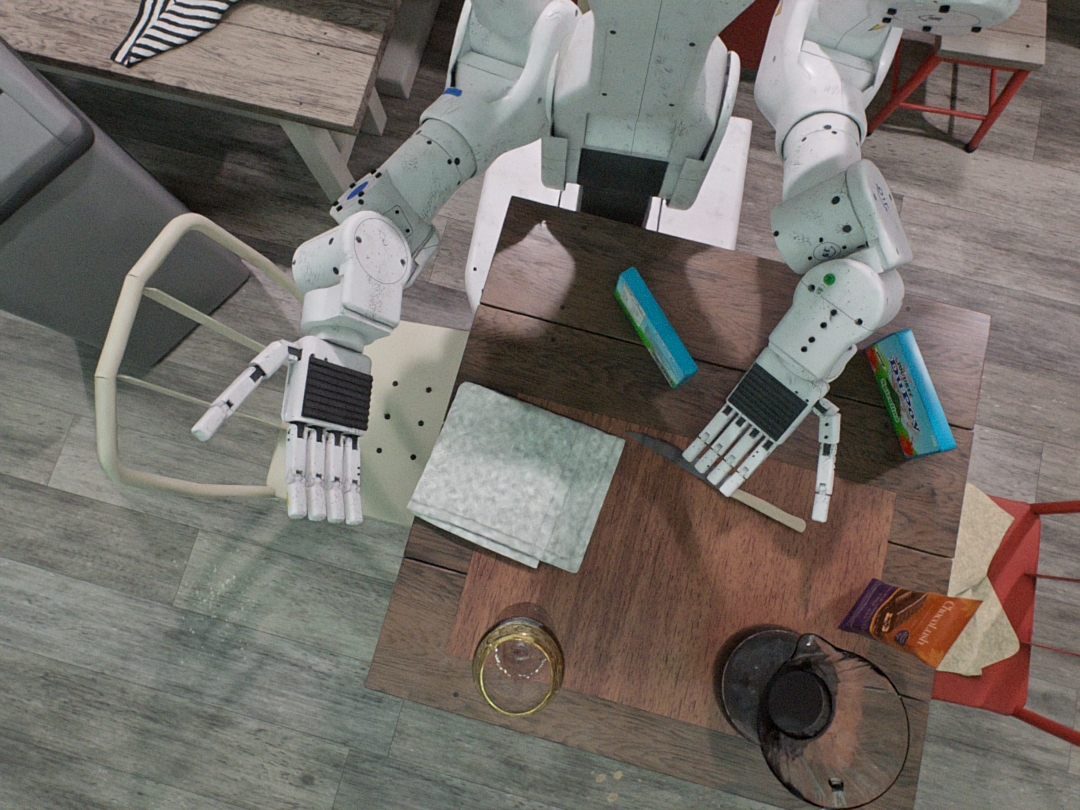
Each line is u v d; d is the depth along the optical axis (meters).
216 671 1.501
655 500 0.821
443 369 1.155
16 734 1.479
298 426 0.602
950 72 1.758
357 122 1.252
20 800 1.456
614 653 0.790
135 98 1.751
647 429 0.837
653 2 0.559
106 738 1.477
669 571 0.806
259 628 1.517
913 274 1.661
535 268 0.875
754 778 0.767
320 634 1.515
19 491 1.573
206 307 1.605
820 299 0.626
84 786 1.460
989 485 1.570
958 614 0.622
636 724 0.778
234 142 1.728
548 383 0.848
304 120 1.257
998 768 1.462
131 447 1.590
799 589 0.802
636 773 1.462
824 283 0.620
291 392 0.608
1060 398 1.605
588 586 0.804
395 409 1.143
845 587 0.803
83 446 1.591
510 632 0.593
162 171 1.715
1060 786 1.455
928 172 1.709
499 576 0.806
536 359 0.854
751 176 1.708
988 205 1.693
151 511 1.564
